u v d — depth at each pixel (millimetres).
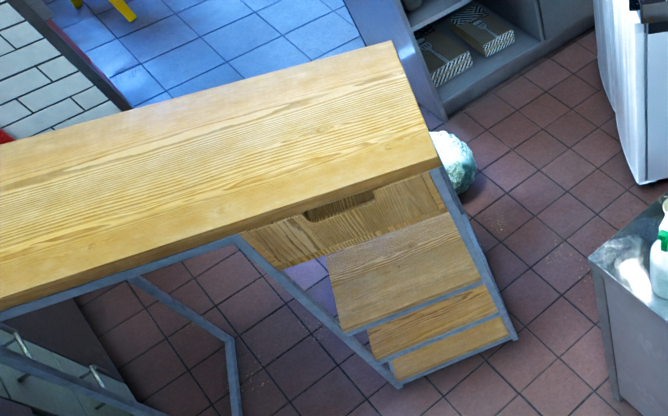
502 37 2822
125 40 3073
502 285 2254
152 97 2832
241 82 1411
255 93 1390
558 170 2586
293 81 1415
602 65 2720
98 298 2211
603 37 2501
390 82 1416
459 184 2337
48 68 1932
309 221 1261
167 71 2937
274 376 2042
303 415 1966
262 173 1250
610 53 2464
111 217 1181
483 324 2087
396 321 1876
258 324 2154
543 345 2116
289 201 1208
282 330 2141
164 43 3061
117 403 1437
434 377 2044
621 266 1216
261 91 1394
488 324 2087
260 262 1291
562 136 2704
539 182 2547
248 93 1390
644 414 1856
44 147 1287
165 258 1171
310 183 1235
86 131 1315
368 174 1251
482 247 2353
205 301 2206
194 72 2934
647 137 2271
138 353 2087
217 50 3032
